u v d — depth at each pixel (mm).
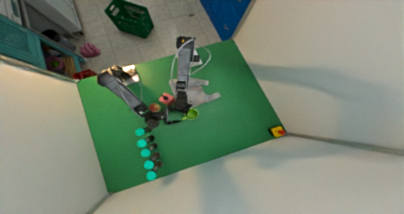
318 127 577
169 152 754
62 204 492
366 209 257
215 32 1756
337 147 493
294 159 502
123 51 1683
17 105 489
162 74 852
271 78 722
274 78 701
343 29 372
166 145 762
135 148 757
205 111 806
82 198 570
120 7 1602
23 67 568
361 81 383
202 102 779
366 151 422
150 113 560
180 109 627
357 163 383
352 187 312
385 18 300
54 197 478
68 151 599
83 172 625
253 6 633
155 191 590
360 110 413
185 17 1800
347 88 421
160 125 785
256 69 812
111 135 770
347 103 438
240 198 388
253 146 760
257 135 779
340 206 277
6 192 376
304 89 564
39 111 554
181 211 411
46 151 516
